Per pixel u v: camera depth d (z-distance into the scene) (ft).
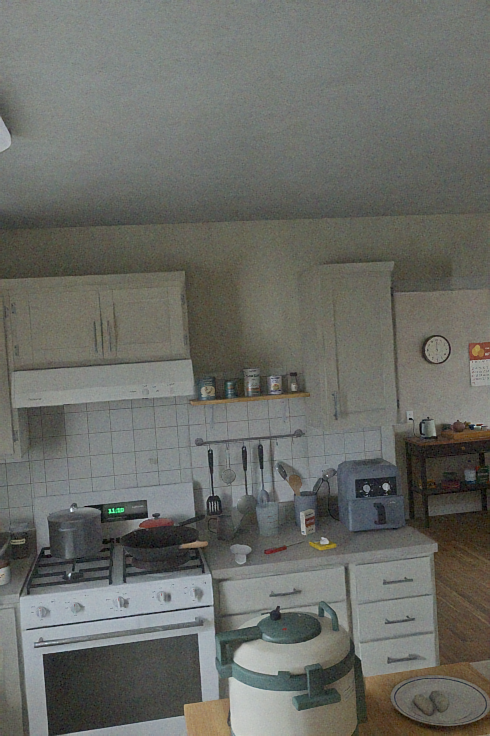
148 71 5.010
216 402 11.020
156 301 10.297
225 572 9.511
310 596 9.813
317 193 9.687
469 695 5.769
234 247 11.531
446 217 12.161
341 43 4.740
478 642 13.448
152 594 9.273
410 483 22.403
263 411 11.657
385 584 9.850
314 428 11.817
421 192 10.089
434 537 20.378
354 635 10.008
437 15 4.409
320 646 5.012
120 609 9.185
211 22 4.306
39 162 7.211
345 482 10.769
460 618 14.607
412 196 10.348
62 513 10.356
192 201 9.685
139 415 11.305
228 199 9.706
